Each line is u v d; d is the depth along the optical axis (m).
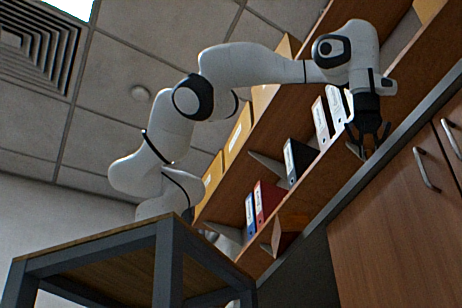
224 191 2.421
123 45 2.274
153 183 1.153
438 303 0.713
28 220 2.705
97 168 2.923
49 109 2.469
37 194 2.828
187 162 3.091
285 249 1.141
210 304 1.190
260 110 2.075
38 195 2.830
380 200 0.890
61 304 2.589
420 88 1.389
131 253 0.951
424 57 1.289
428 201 0.777
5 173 2.756
